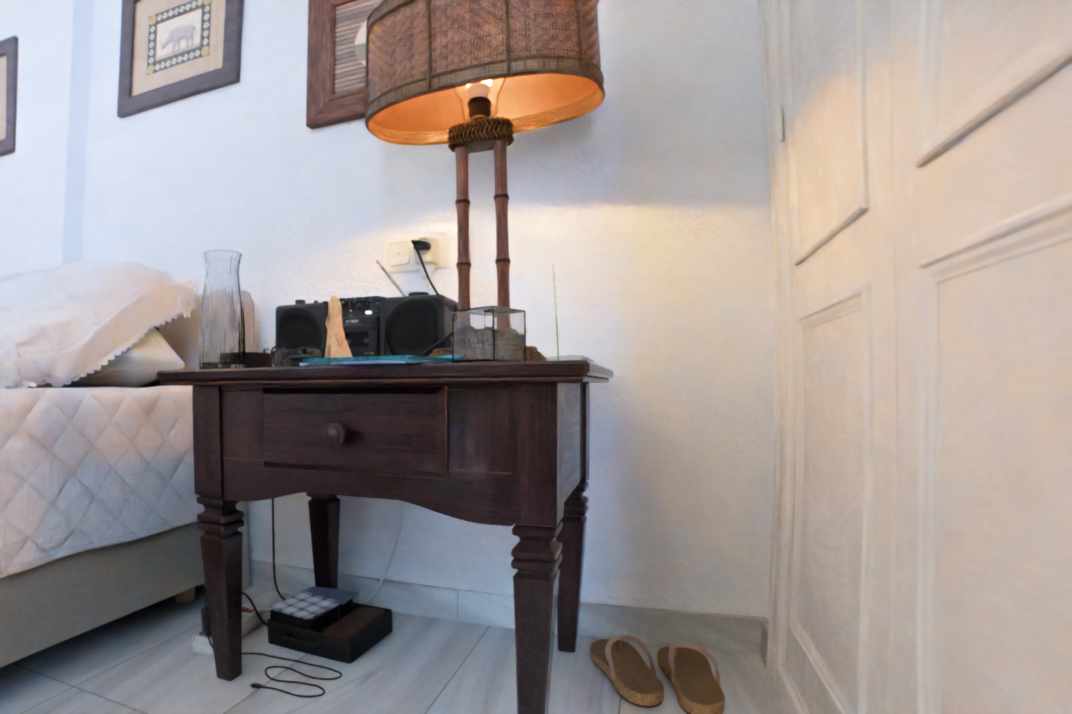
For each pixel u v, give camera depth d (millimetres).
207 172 1570
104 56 1752
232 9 1509
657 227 1127
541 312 1221
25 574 908
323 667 1054
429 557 1323
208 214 1568
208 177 1569
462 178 994
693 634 1092
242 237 1520
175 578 1234
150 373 1252
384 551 1366
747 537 1066
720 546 1085
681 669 980
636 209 1142
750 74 1050
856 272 595
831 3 645
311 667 1057
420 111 1126
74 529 979
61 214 1715
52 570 956
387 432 834
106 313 1111
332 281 1414
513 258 1242
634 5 1131
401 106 1122
